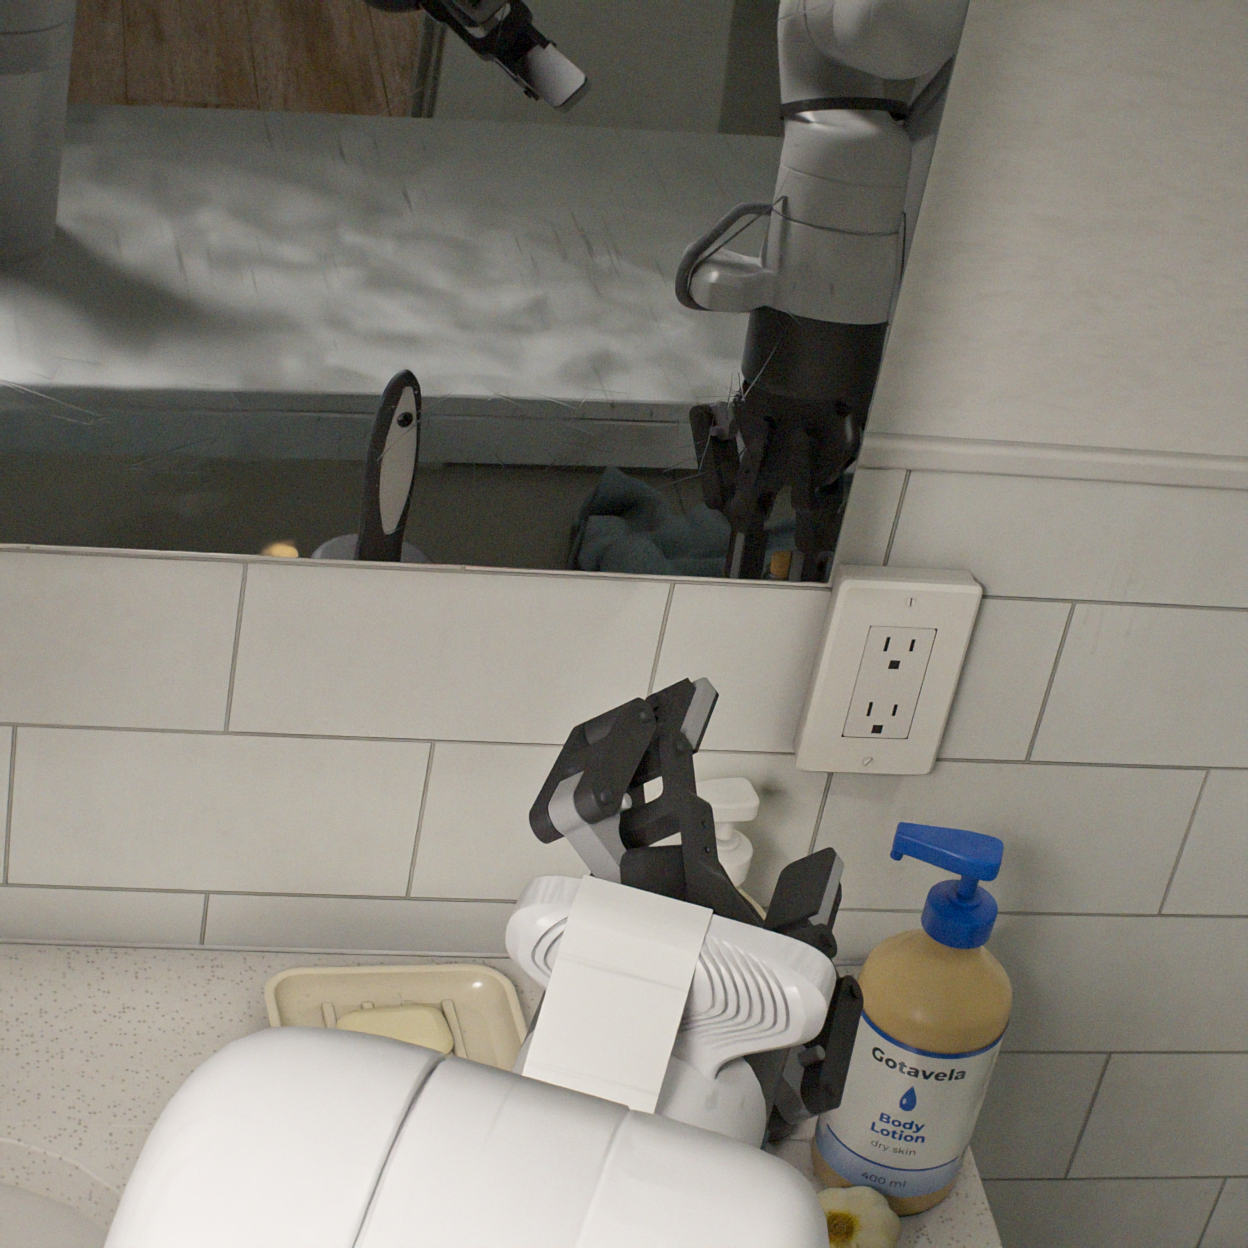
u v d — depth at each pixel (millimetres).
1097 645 1578
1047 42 1383
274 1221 463
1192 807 1652
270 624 1494
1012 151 1413
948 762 1608
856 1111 1496
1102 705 1601
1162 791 1642
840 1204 1478
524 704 1545
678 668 1546
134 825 1552
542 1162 475
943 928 1447
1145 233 1449
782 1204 479
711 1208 473
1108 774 1629
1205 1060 1768
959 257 1442
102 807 1543
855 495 1502
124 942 1606
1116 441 1516
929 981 1458
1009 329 1469
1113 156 1422
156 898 1582
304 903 1598
